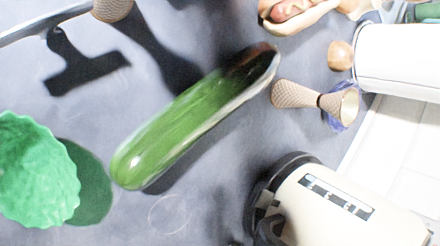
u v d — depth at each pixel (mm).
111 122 229
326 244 249
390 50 354
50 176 206
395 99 482
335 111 250
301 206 294
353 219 245
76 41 194
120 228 257
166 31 237
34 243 205
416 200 343
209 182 310
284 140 369
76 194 223
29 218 200
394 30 357
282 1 257
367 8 363
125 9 198
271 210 324
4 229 186
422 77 316
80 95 207
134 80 232
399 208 241
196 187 301
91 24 198
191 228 312
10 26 160
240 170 334
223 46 276
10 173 184
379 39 375
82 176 223
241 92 240
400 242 200
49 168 204
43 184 203
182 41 248
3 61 163
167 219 289
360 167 457
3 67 164
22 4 161
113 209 248
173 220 294
